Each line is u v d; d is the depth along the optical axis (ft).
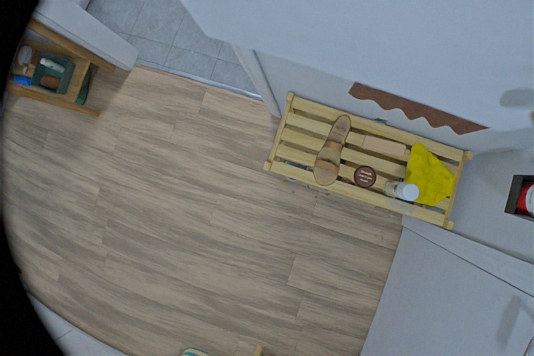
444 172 3.056
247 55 2.301
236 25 0.770
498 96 0.671
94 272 4.776
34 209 4.836
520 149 2.480
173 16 5.020
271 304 4.750
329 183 3.063
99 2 5.050
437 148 3.140
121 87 4.953
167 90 4.946
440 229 3.436
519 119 0.751
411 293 3.713
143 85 4.953
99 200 4.846
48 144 4.902
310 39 0.722
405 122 2.957
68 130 4.915
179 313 4.740
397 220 4.820
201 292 4.761
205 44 4.988
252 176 4.864
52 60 4.283
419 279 3.636
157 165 4.877
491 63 0.545
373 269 4.778
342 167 3.131
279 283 4.769
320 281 4.769
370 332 4.590
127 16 5.027
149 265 4.785
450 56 0.580
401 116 2.797
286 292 4.760
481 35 0.473
